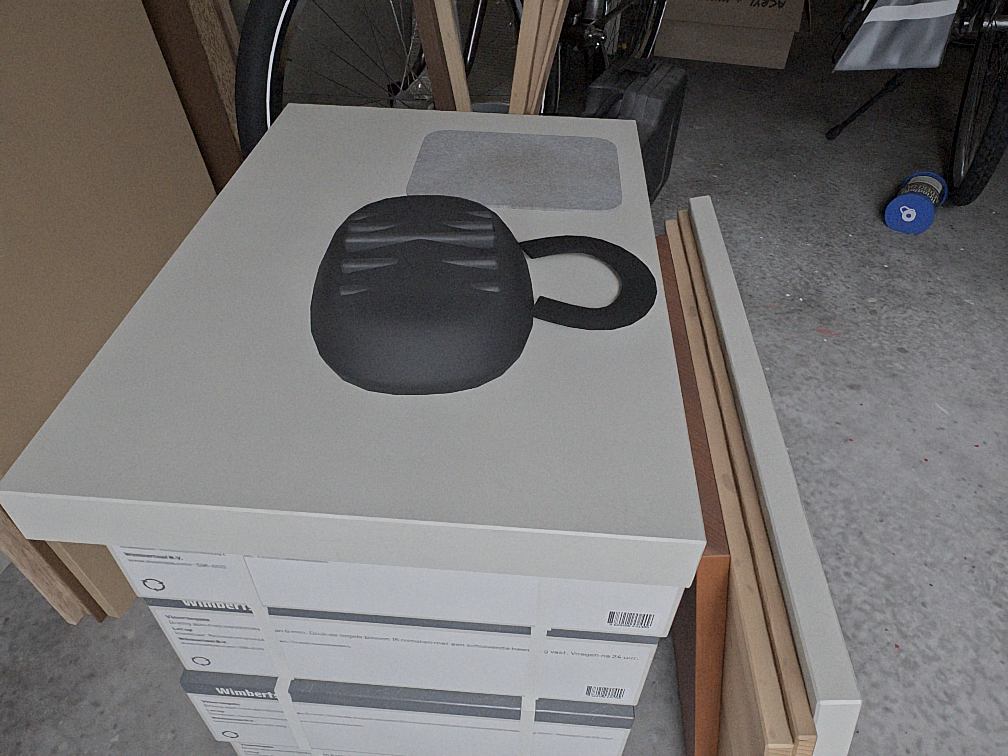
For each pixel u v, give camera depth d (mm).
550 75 1298
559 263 481
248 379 389
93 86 693
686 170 1660
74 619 789
